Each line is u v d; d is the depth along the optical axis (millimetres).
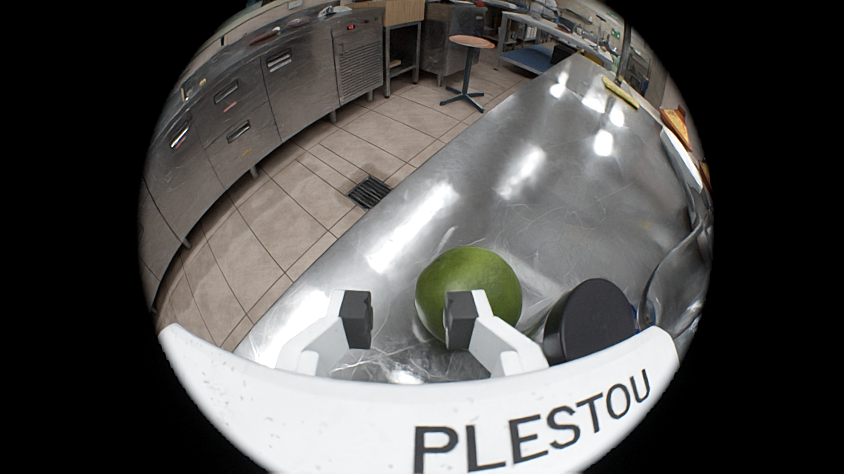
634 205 292
